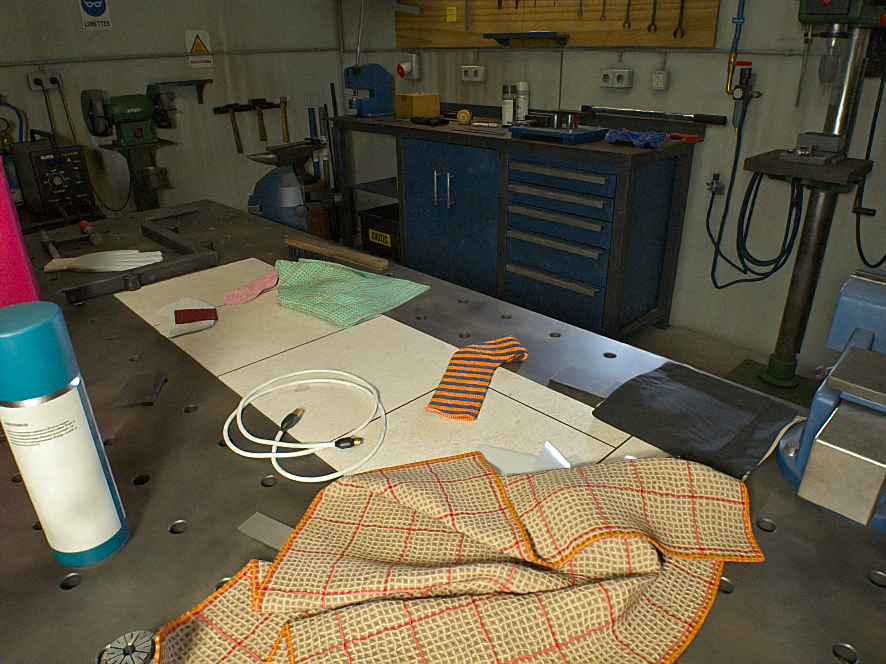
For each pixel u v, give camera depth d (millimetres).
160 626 474
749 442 673
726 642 454
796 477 609
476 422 732
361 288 1092
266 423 739
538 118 2585
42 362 447
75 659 444
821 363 2523
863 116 2142
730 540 543
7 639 458
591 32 2770
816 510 583
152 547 553
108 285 1137
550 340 936
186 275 1221
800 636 455
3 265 789
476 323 996
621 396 745
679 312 2940
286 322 1004
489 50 3251
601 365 861
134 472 653
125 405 771
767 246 2543
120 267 1258
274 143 4038
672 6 2472
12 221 783
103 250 1399
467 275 3104
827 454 478
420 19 3498
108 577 519
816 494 494
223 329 982
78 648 453
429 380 825
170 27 3365
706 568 518
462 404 762
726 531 550
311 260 1244
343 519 583
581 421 730
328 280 1135
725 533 548
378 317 1017
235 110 3773
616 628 461
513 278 2885
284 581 496
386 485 599
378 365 865
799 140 1875
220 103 3703
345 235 3789
